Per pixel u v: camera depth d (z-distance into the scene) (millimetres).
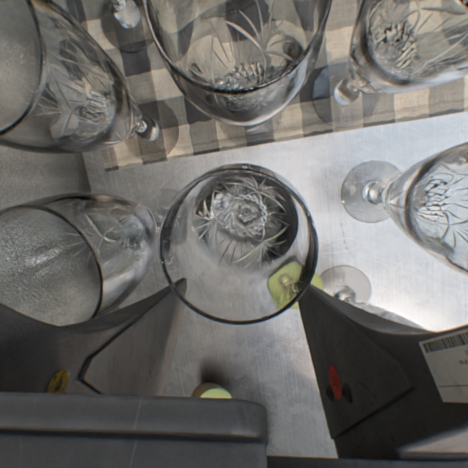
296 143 278
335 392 94
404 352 56
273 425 353
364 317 83
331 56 257
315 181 283
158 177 302
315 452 353
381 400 64
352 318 82
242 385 345
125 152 300
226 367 343
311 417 343
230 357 339
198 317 332
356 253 294
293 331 321
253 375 340
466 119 255
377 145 269
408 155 267
